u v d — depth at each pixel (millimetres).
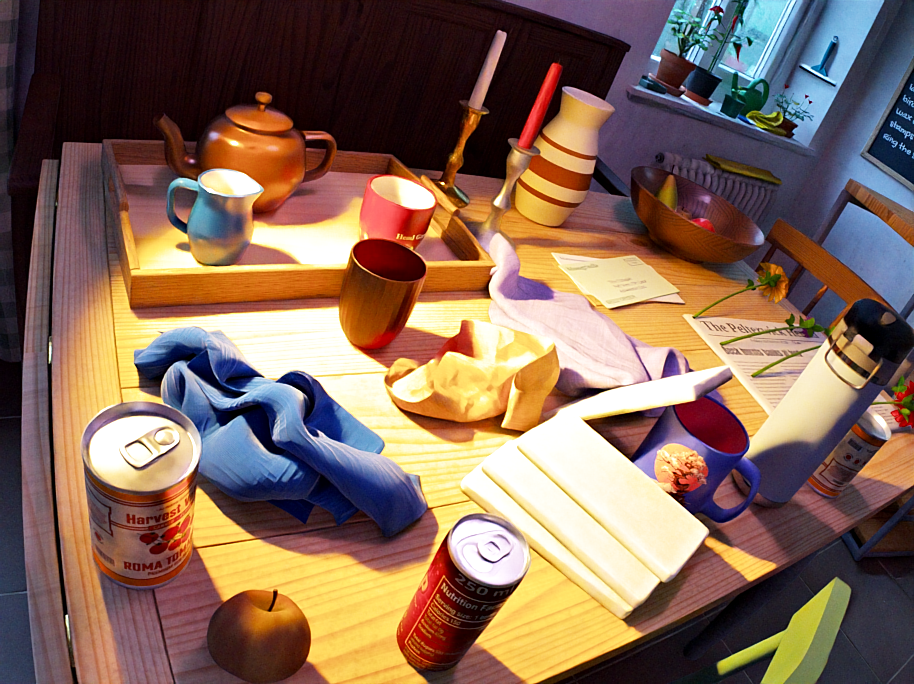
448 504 555
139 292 599
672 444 598
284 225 812
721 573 590
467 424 645
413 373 634
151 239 694
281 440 474
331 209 887
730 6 2125
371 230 784
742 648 1456
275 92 1374
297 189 902
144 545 368
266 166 749
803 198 2655
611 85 1832
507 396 647
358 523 507
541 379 667
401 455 582
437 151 1680
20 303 968
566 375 719
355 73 1429
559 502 559
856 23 2204
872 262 2397
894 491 824
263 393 488
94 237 675
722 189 2201
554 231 1113
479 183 1175
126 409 383
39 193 752
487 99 1632
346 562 474
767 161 2411
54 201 750
